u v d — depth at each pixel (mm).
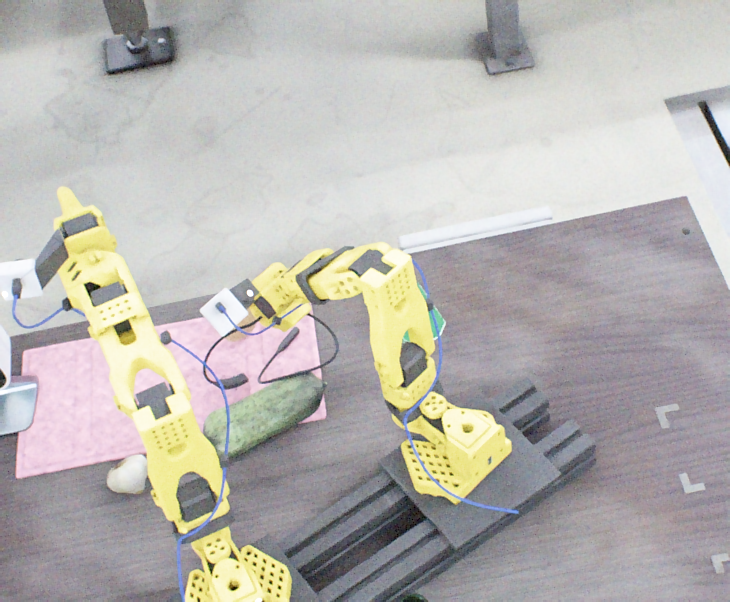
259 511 1478
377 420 1538
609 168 2684
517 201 2656
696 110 2761
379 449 1512
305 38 3086
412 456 1421
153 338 1270
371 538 1427
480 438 1361
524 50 2945
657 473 1444
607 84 2849
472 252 1690
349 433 1531
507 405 1483
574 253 1667
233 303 1428
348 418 1546
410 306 1319
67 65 3136
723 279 1609
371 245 1327
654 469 1448
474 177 2716
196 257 2669
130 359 1258
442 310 1634
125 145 2921
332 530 1402
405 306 1318
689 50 2887
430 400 1394
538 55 2940
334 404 1561
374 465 1498
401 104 2892
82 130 2973
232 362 1618
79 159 2910
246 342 1636
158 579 1438
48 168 2904
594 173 2680
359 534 1409
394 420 1437
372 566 1368
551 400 1525
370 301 1291
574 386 1534
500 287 1646
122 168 2873
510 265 1668
